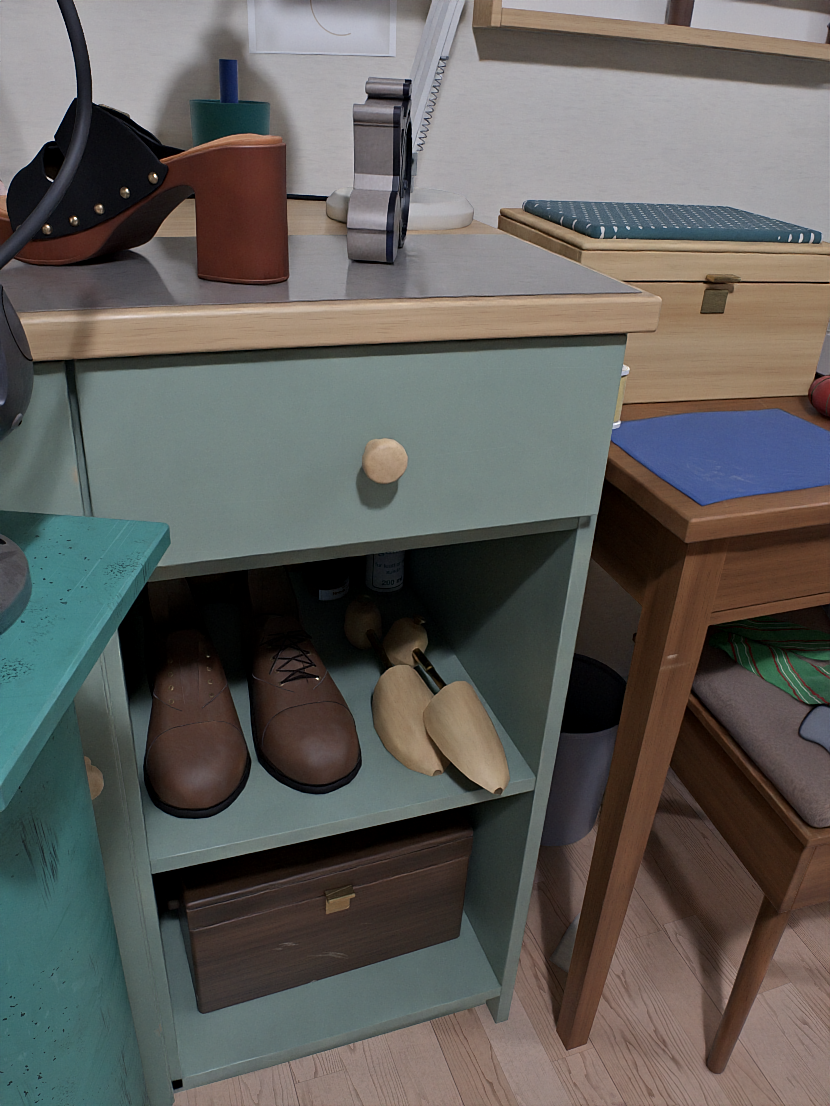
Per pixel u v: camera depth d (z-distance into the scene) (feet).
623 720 2.801
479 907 3.594
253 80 3.097
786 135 3.908
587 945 3.214
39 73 2.866
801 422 2.952
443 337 1.961
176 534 2.009
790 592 2.636
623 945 3.945
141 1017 2.721
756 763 2.985
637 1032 3.573
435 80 2.762
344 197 2.795
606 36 3.333
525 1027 3.573
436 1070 3.394
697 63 3.611
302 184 3.324
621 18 3.401
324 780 2.777
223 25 2.982
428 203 2.746
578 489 2.338
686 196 3.887
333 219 2.846
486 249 2.496
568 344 2.121
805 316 3.046
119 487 1.911
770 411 3.032
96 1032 1.387
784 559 2.557
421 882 3.383
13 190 1.976
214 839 2.618
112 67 2.930
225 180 1.841
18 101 2.883
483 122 3.439
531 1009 3.646
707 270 2.850
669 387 3.024
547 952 3.896
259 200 1.865
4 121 2.897
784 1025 3.621
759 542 2.487
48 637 1.044
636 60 3.521
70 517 1.312
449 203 2.787
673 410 2.987
